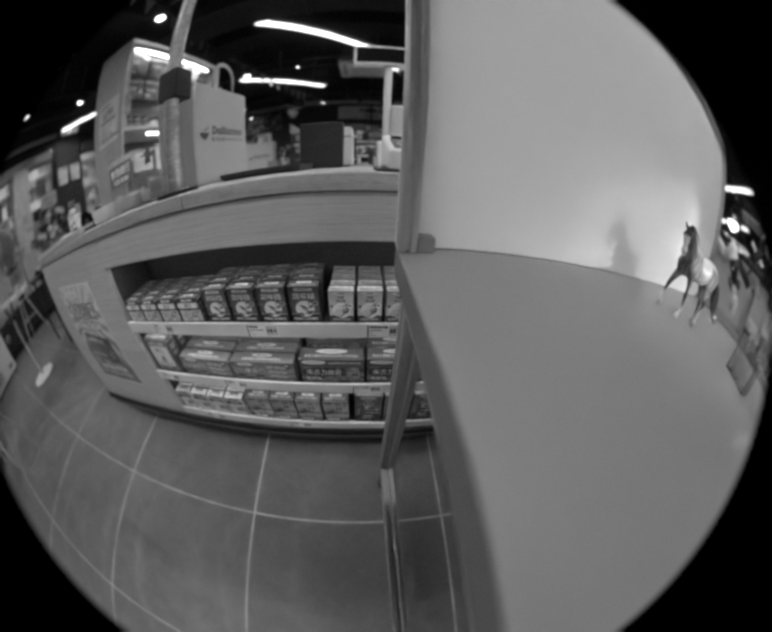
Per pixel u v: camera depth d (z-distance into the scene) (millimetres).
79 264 313
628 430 76
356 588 404
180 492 557
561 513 55
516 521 57
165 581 236
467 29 111
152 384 592
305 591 378
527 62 126
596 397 99
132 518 378
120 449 592
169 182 301
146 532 364
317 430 699
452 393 109
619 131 148
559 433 85
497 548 50
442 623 279
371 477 728
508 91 156
